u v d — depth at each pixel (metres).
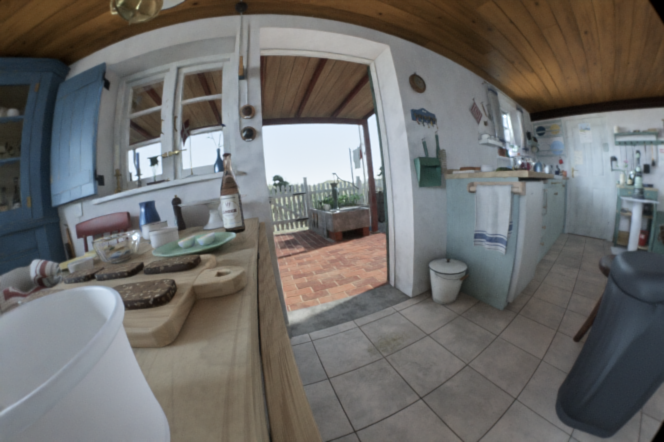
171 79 0.825
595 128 0.962
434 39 1.029
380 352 0.899
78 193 0.552
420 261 1.339
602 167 1.002
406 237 1.366
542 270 1.157
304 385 0.737
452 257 1.358
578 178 1.432
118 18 0.356
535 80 1.109
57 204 0.485
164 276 0.188
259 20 0.793
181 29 0.653
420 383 0.648
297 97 2.327
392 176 1.417
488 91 1.423
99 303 0.054
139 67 0.694
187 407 0.058
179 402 0.059
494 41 0.835
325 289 1.696
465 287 1.241
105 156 0.694
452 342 0.834
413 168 1.224
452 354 0.755
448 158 1.328
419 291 1.382
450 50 1.126
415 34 1.012
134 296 0.118
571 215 1.627
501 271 0.948
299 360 0.901
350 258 2.396
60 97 0.372
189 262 0.209
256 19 0.786
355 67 1.775
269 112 2.621
